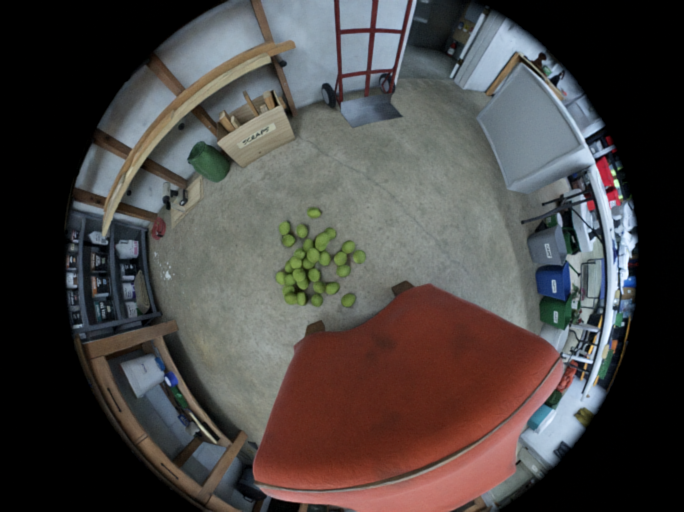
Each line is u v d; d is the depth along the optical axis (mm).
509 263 852
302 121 886
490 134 849
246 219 857
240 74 321
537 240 740
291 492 107
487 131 866
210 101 465
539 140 430
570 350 782
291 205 860
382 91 876
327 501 98
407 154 876
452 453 125
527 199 875
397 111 888
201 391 800
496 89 832
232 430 783
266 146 812
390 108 889
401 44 385
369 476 134
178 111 286
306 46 411
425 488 178
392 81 689
